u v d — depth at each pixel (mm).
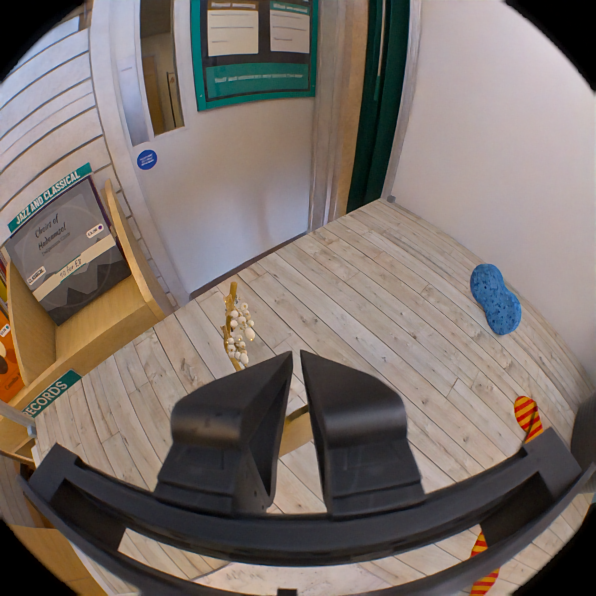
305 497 217
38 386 264
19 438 226
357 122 924
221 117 700
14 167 213
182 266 1062
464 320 370
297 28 506
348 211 1466
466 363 318
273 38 513
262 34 480
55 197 352
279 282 417
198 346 339
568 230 236
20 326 294
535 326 355
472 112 289
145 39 1363
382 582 118
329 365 86
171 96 2503
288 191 1199
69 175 375
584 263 221
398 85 739
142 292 389
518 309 291
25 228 293
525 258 369
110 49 203
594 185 123
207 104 613
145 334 346
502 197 353
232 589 115
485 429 247
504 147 281
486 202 394
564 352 303
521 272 393
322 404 53
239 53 513
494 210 387
